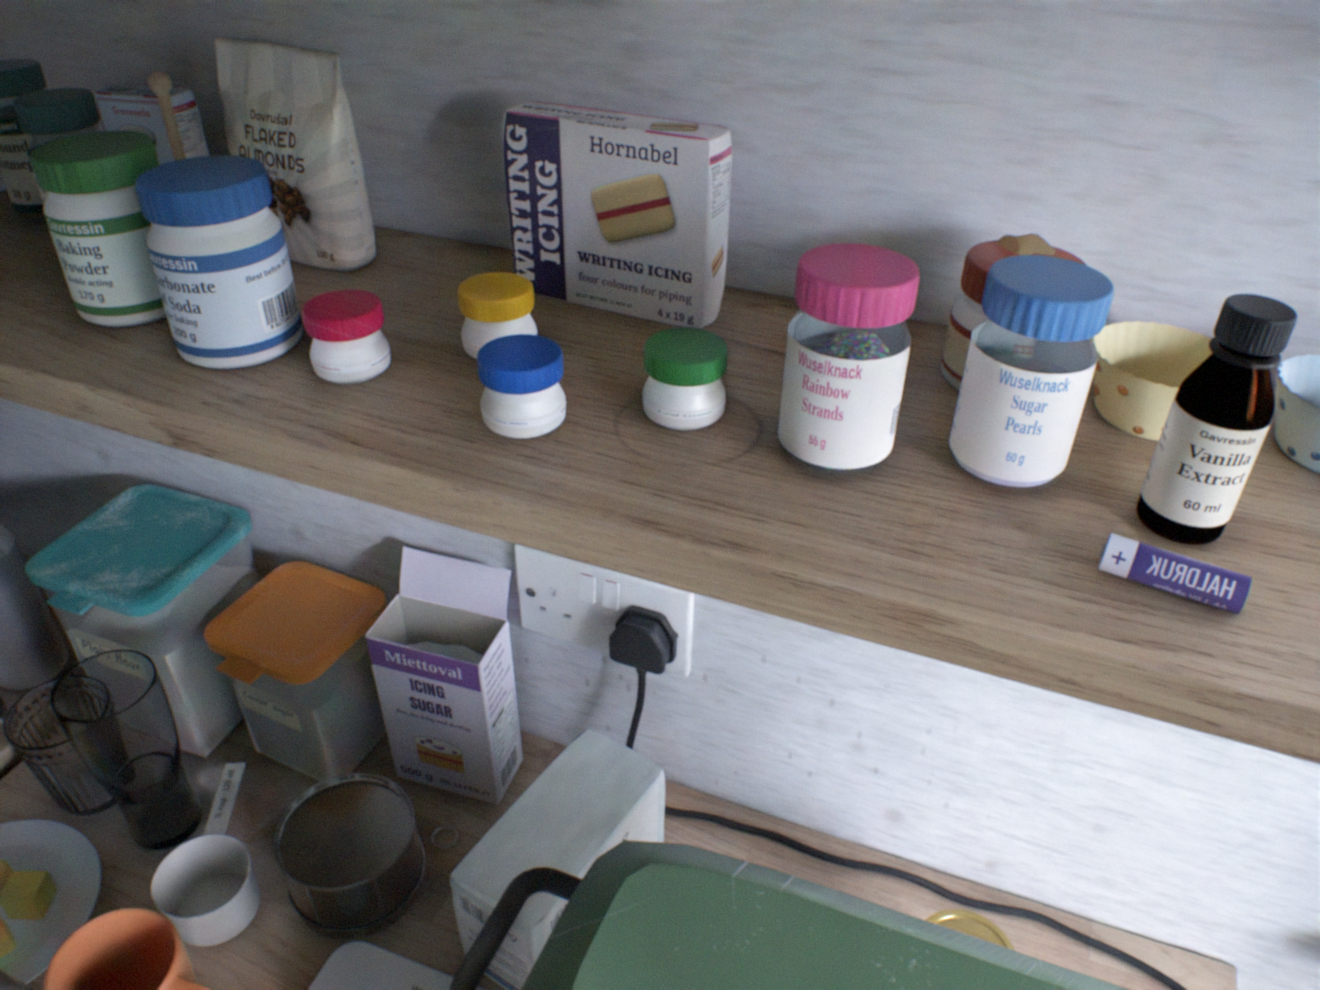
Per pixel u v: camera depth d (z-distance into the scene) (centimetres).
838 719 72.5
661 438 42.7
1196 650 32.3
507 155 50.7
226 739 86.7
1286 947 67.9
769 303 54.5
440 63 56.0
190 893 73.9
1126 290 48.4
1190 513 36.0
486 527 40.3
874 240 52.0
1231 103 42.3
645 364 42.6
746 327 51.9
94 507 96.8
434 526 78.2
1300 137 41.9
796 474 40.5
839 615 35.6
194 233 43.4
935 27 45.3
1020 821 71.1
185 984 59.0
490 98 56.0
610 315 52.9
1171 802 64.8
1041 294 35.0
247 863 73.6
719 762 80.5
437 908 73.7
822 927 37.9
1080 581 35.2
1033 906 74.4
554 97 54.5
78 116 52.4
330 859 69.9
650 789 70.3
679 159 46.8
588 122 47.9
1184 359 45.7
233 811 80.4
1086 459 41.9
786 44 48.3
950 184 48.9
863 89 48.0
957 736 68.9
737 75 50.0
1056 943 71.9
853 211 51.6
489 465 40.7
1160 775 63.9
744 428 43.5
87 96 52.8
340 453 41.4
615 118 48.6
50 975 58.6
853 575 35.3
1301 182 42.8
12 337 50.0
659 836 75.4
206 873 74.9
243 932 71.6
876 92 47.9
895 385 38.1
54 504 99.6
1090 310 34.9
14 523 105.3
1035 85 45.0
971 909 74.2
